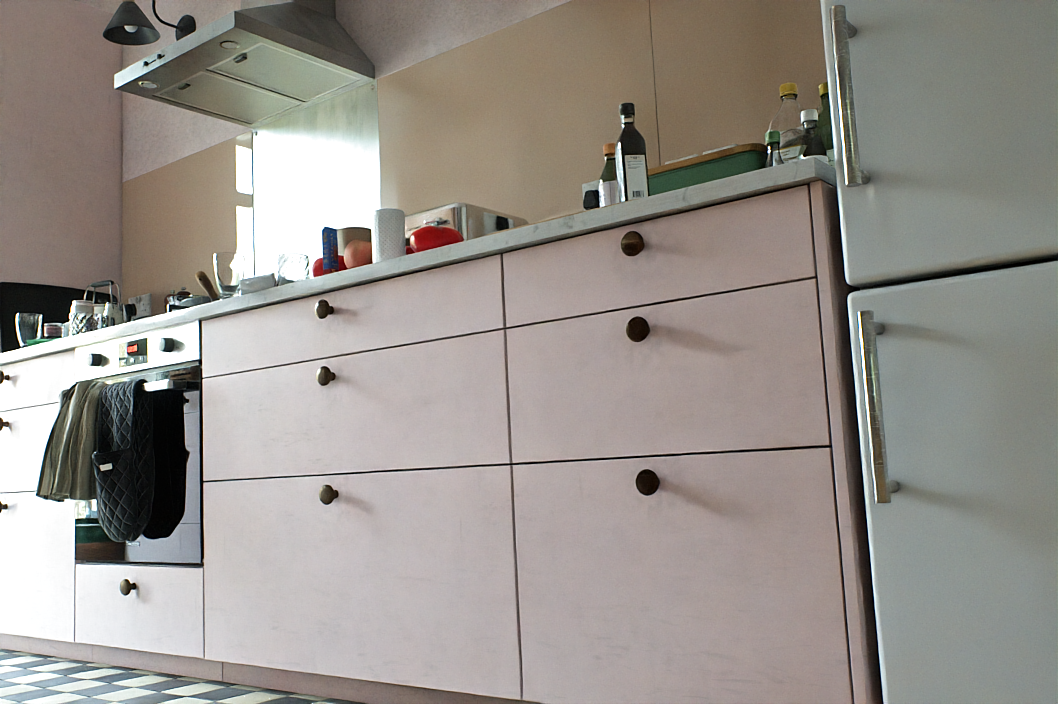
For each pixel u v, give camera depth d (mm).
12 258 3531
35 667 2704
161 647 2449
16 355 2978
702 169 2032
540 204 2590
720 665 1523
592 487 1691
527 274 1809
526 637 1756
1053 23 1285
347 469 2074
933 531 1336
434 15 2887
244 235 3378
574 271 1744
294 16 2919
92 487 2613
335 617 2066
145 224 3771
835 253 1488
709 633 1538
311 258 3155
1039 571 1254
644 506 1625
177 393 2471
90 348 2748
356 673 2017
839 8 1404
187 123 3648
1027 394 1276
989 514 1294
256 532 2247
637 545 1628
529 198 2615
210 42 2718
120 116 3928
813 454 1454
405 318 1997
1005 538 1280
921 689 1332
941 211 1357
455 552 1873
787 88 1947
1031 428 1270
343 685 2111
